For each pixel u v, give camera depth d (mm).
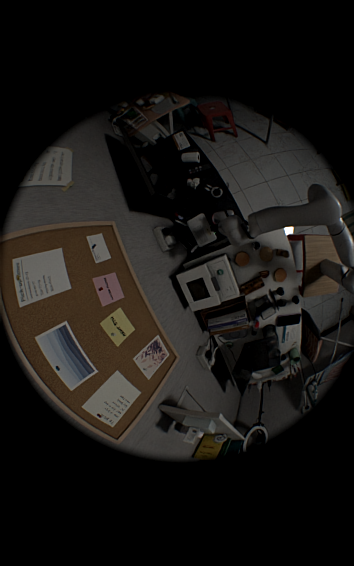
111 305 322
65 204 255
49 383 97
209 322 694
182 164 733
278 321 590
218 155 1033
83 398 142
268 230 319
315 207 174
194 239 865
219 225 540
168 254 700
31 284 145
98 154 392
